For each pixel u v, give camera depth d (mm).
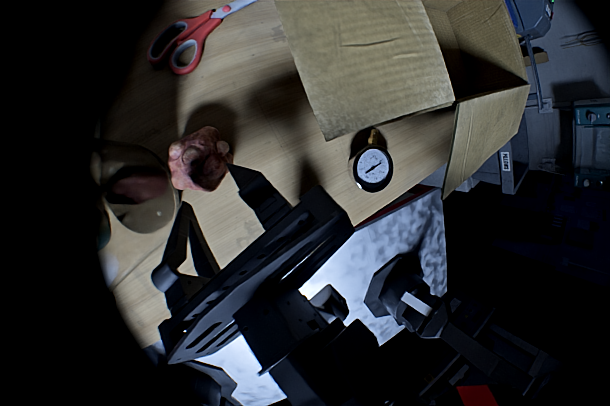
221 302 57
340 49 112
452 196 1829
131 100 110
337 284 383
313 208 93
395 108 133
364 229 402
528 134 882
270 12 177
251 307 72
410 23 118
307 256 93
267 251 87
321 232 87
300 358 59
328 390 51
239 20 160
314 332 72
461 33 342
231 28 158
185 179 125
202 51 147
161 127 138
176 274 71
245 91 185
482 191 2200
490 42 303
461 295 1433
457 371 907
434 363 987
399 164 317
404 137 316
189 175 124
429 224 515
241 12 158
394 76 127
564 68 545
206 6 132
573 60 488
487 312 1173
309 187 243
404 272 455
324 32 106
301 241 78
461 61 377
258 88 192
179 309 63
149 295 133
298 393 51
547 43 549
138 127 121
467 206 2025
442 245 567
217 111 172
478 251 2401
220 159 145
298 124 225
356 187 279
